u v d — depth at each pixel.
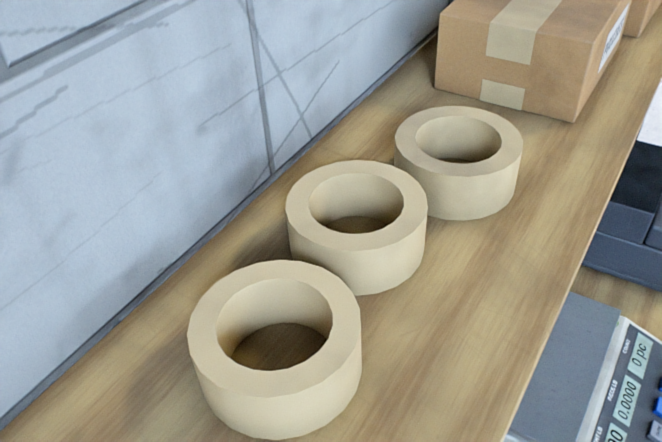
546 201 0.537
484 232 0.510
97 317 0.436
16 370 0.388
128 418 0.393
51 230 0.376
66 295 0.404
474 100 0.672
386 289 0.466
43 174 0.357
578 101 0.611
